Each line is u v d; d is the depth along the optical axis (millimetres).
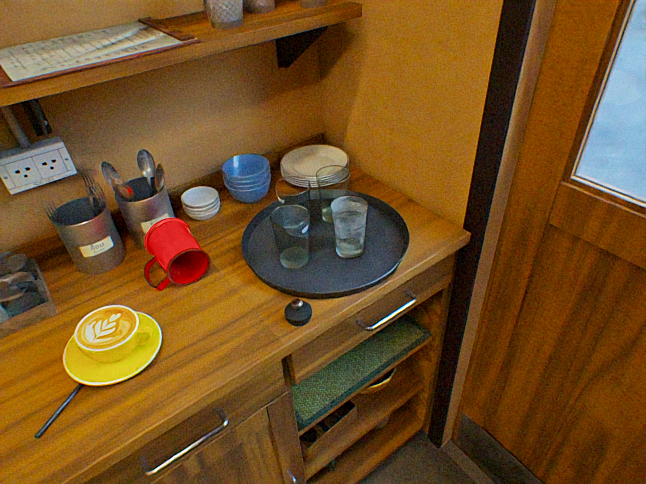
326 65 1172
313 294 830
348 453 1430
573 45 714
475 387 1296
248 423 836
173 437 727
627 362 883
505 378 1192
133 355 755
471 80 839
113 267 943
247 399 798
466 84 852
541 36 743
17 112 852
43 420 685
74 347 754
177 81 997
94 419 680
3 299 797
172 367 744
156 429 671
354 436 1244
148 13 902
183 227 914
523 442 1244
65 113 899
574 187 810
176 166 1091
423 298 1017
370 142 1155
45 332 820
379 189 1124
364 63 1053
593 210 797
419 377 1372
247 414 820
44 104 871
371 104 1092
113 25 876
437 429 1471
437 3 831
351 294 846
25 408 702
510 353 1137
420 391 1403
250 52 1066
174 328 809
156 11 909
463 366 1285
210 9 812
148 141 1022
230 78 1067
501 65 766
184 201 1043
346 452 1433
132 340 723
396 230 985
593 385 971
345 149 1258
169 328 810
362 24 1007
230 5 806
